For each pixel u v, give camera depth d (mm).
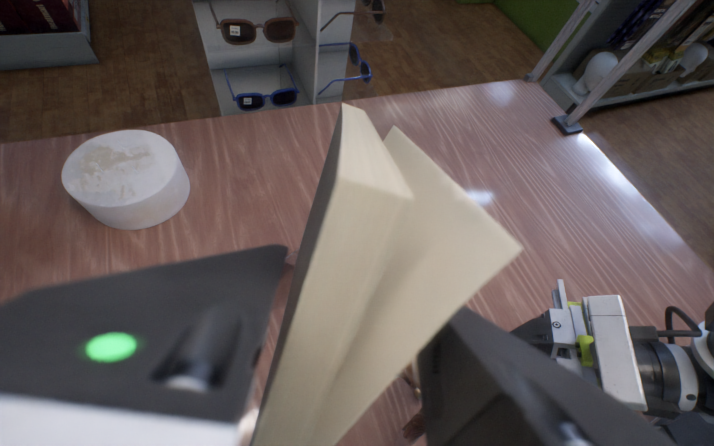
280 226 540
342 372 105
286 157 616
